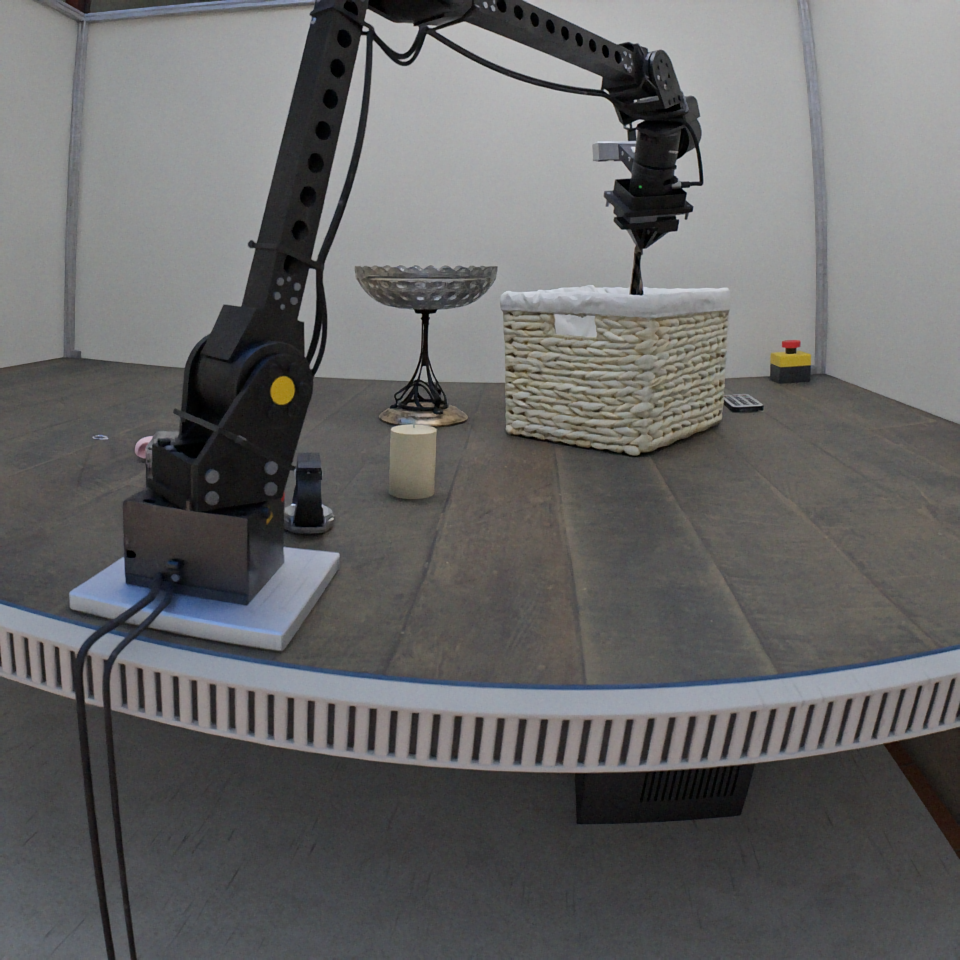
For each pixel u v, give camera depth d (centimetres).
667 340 94.7
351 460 96.4
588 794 77.9
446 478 87.1
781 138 147.4
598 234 155.7
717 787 73.1
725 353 105.0
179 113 184.7
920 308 97.2
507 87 165.1
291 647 45.4
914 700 29.6
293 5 180.4
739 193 148.5
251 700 40.8
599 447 95.8
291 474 89.4
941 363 88.7
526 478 85.5
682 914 54.8
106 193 186.9
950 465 65.7
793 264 143.1
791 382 130.9
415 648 45.0
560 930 56.7
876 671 32.2
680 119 95.5
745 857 62.0
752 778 78.9
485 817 81.9
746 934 48.0
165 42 188.4
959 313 84.9
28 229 171.2
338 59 64.9
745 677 35.6
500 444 103.1
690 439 97.4
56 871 67.5
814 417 100.6
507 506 75.3
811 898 50.2
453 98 167.9
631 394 93.5
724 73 152.7
